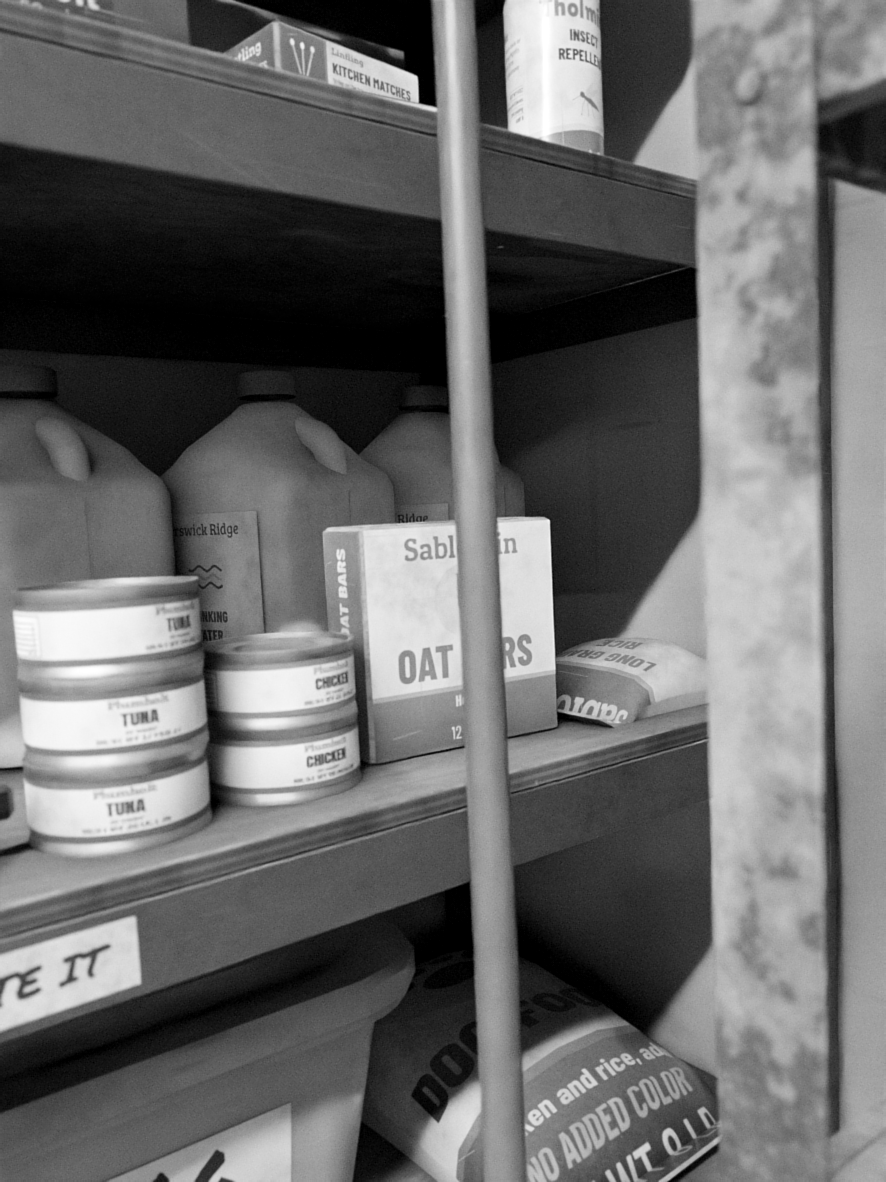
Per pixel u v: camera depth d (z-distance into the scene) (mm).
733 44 275
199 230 641
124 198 572
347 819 485
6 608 595
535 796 562
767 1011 297
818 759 276
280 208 604
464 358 419
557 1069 768
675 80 836
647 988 960
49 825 445
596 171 571
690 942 912
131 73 404
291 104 449
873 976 768
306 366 967
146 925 424
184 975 435
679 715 672
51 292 790
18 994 392
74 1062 518
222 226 635
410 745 587
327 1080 608
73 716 435
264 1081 580
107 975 414
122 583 506
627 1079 777
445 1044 792
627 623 936
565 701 709
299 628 679
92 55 394
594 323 892
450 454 820
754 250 276
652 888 943
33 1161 504
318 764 513
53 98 386
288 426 719
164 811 452
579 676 712
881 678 740
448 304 422
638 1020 974
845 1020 791
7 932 389
